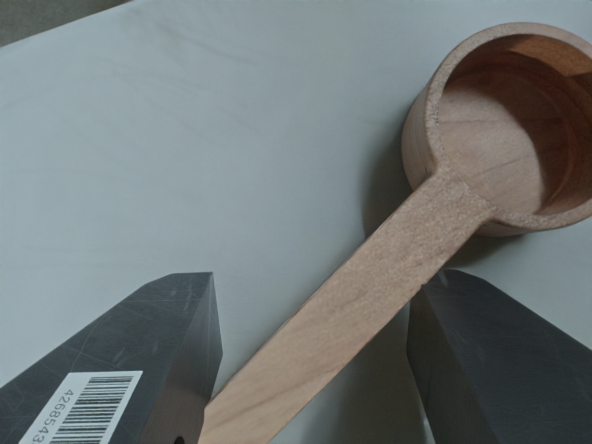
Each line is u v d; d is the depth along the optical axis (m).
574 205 0.095
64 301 0.116
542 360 0.067
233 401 0.088
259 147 0.120
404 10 0.124
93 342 0.074
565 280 0.114
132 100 0.122
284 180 0.119
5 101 0.123
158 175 0.120
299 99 0.121
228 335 0.114
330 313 0.090
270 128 0.121
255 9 0.125
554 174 0.112
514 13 0.123
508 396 0.060
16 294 0.116
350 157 0.119
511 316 0.078
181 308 0.084
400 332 0.113
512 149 0.113
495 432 0.054
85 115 0.122
